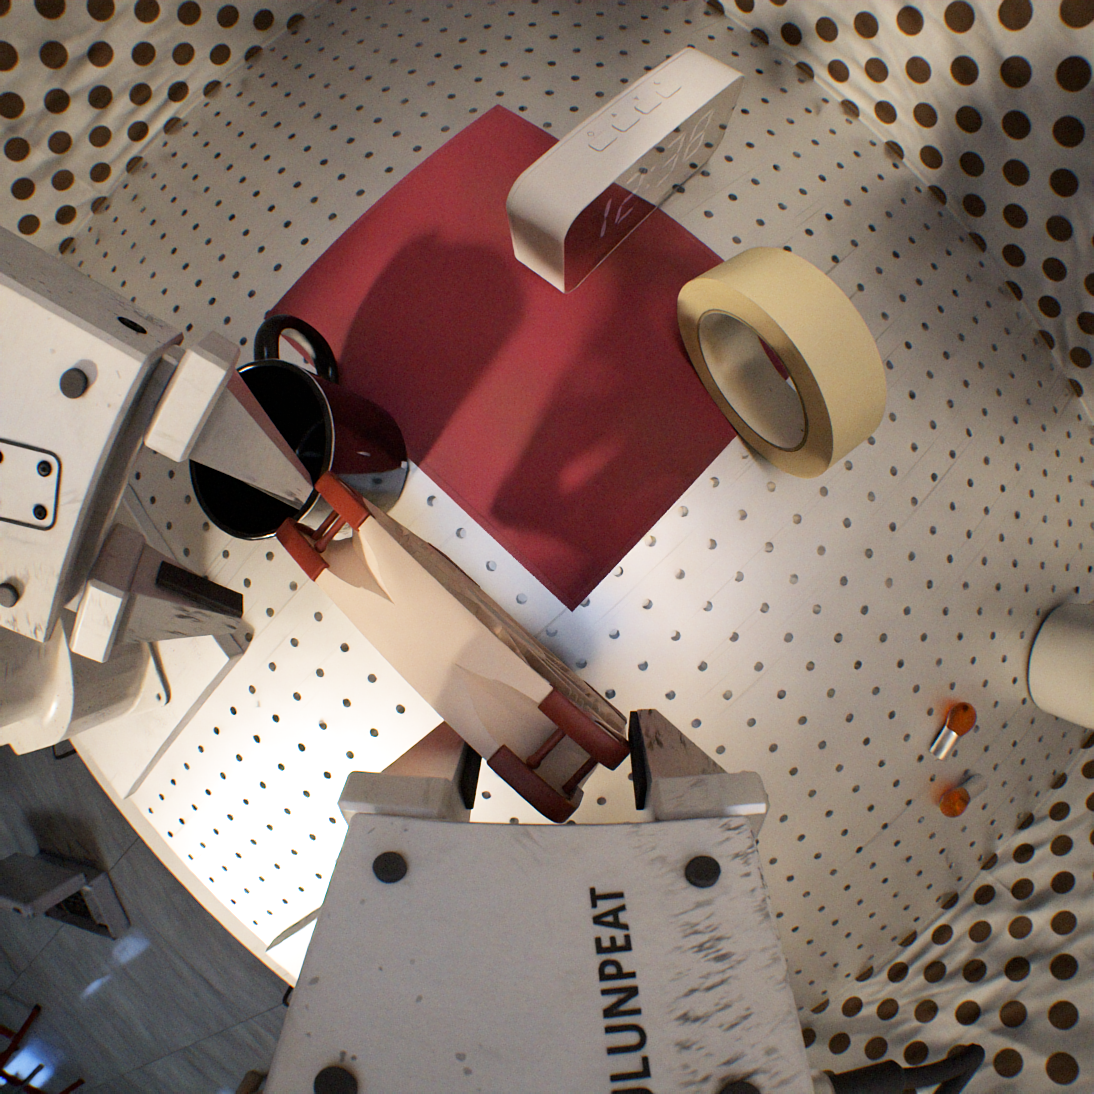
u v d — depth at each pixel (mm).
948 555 301
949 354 287
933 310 285
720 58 275
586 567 300
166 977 1279
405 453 294
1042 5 117
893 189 279
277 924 328
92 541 100
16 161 203
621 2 273
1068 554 292
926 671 301
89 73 196
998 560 295
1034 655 291
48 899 971
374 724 313
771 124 279
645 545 302
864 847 311
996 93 174
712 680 306
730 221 286
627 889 77
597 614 305
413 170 286
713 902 73
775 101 277
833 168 280
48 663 219
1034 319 277
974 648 299
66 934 1296
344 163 289
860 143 277
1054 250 221
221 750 319
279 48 281
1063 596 294
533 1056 52
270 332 213
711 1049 51
